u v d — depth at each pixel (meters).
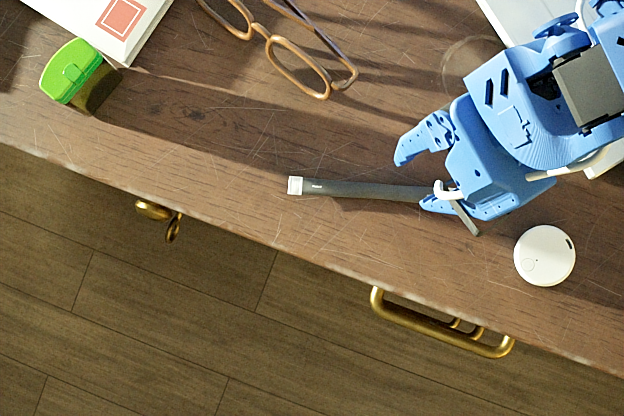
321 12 0.654
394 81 0.648
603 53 0.429
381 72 0.649
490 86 0.483
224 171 0.650
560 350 0.629
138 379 1.506
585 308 0.630
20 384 1.516
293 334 1.497
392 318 0.755
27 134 0.660
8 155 1.544
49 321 1.520
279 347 1.497
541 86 0.471
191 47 0.658
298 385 1.491
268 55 0.642
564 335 0.630
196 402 1.498
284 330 1.498
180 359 1.504
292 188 0.641
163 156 0.653
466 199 0.518
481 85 0.485
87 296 1.520
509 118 0.473
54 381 1.513
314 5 0.655
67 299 1.521
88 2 0.651
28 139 0.660
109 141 0.656
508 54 0.463
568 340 0.629
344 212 0.644
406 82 0.648
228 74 0.655
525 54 0.460
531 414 1.467
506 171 0.496
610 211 0.634
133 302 1.515
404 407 1.479
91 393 1.508
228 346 1.501
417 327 0.754
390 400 1.481
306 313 1.498
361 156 0.646
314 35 0.653
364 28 0.652
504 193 0.499
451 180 0.554
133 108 0.657
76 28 0.650
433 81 0.647
